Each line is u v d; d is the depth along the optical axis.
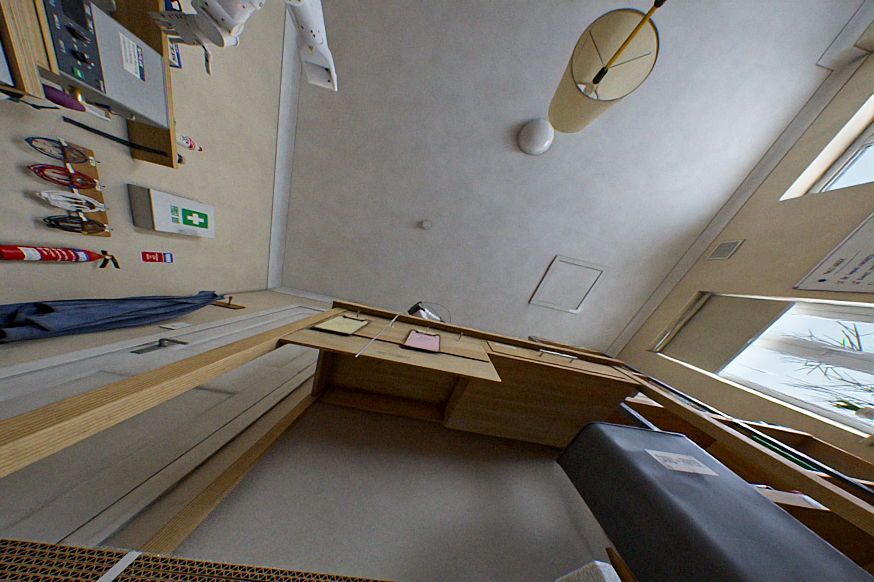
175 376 0.259
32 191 0.823
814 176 1.572
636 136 1.716
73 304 0.859
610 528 0.394
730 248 1.802
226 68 1.228
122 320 0.993
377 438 0.712
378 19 1.469
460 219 1.959
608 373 0.694
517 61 1.548
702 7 1.442
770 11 1.448
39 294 0.921
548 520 0.580
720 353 1.691
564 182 1.842
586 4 1.439
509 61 1.548
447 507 0.554
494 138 1.724
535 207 1.918
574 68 0.849
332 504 0.502
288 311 1.691
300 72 1.573
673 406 0.575
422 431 0.788
